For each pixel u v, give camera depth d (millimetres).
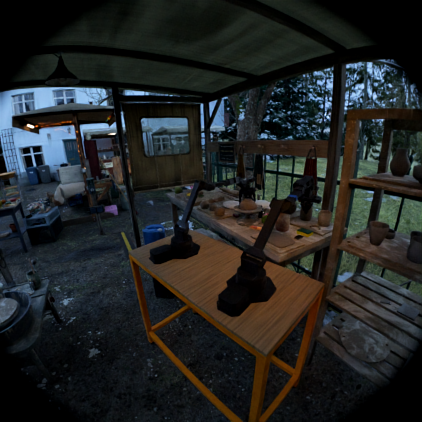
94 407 1095
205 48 1302
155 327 1558
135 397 1181
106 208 4565
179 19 956
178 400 1165
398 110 650
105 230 3775
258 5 807
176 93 2490
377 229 904
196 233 1511
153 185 7615
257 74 1848
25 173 9664
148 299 2051
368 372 955
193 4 838
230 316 784
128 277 2406
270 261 1196
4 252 3035
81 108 3450
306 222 1462
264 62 1535
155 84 2184
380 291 1102
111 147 11094
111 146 11353
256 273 874
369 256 881
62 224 3871
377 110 715
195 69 1742
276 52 1341
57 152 10148
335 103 1250
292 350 1459
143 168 10079
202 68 1615
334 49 1119
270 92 5309
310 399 1116
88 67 1535
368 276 1240
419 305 950
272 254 1117
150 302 2011
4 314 1086
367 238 1016
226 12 905
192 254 1215
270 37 1137
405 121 926
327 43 1061
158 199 5697
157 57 1426
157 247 1218
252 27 1037
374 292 1118
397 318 904
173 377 1313
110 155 11469
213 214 1702
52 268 2595
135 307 1950
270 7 835
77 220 4117
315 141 1441
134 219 2558
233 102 5676
